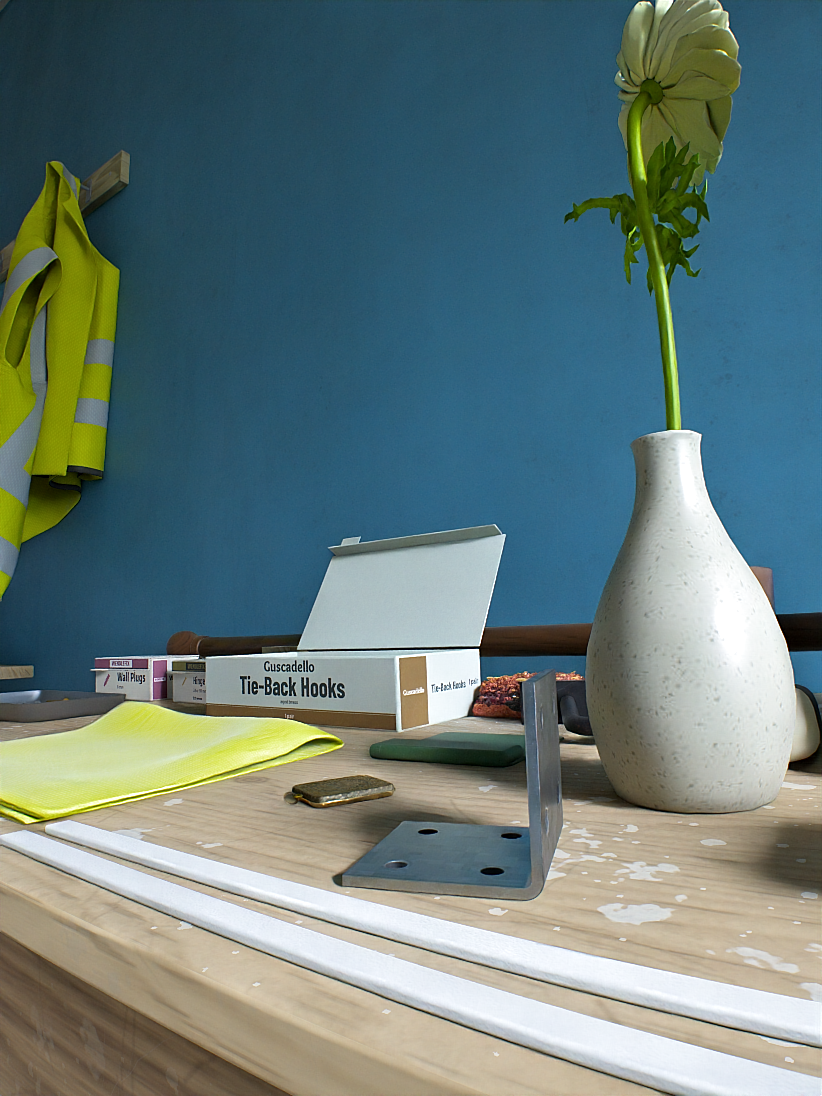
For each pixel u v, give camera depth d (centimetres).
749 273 62.5
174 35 127.9
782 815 20.9
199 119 119.5
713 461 63.3
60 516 136.0
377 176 92.0
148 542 116.9
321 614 64.2
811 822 20.0
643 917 14.1
